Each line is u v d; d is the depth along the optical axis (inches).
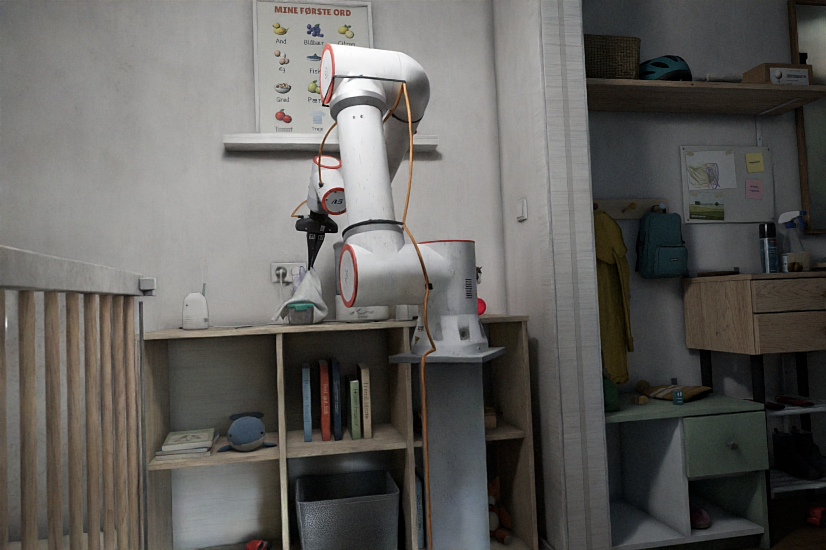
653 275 85.55
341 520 66.49
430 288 42.51
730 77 82.74
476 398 43.70
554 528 69.27
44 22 74.70
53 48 74.74
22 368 26.05
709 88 80.17
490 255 84.02
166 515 70.71
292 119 77.74
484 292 83.58
